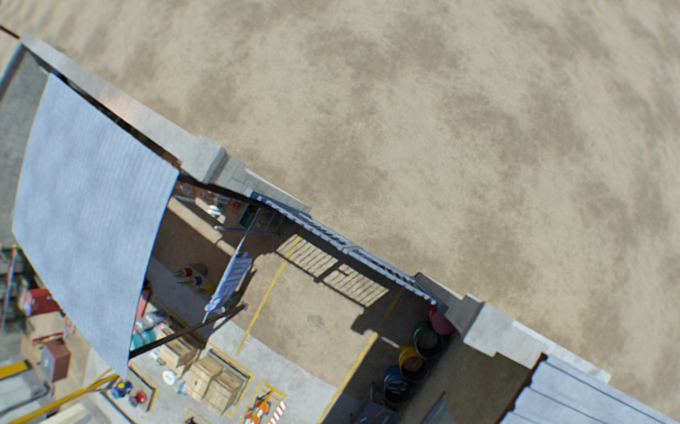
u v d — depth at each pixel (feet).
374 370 13.079
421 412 10.022
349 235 13.446
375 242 13.433
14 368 10.873
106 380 11.200
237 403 12.890
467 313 5.434
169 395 12.844
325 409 12.930
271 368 13.044
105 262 4.985
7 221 9.972
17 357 11.904
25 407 9.900
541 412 4.172
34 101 9.094
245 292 13.261
